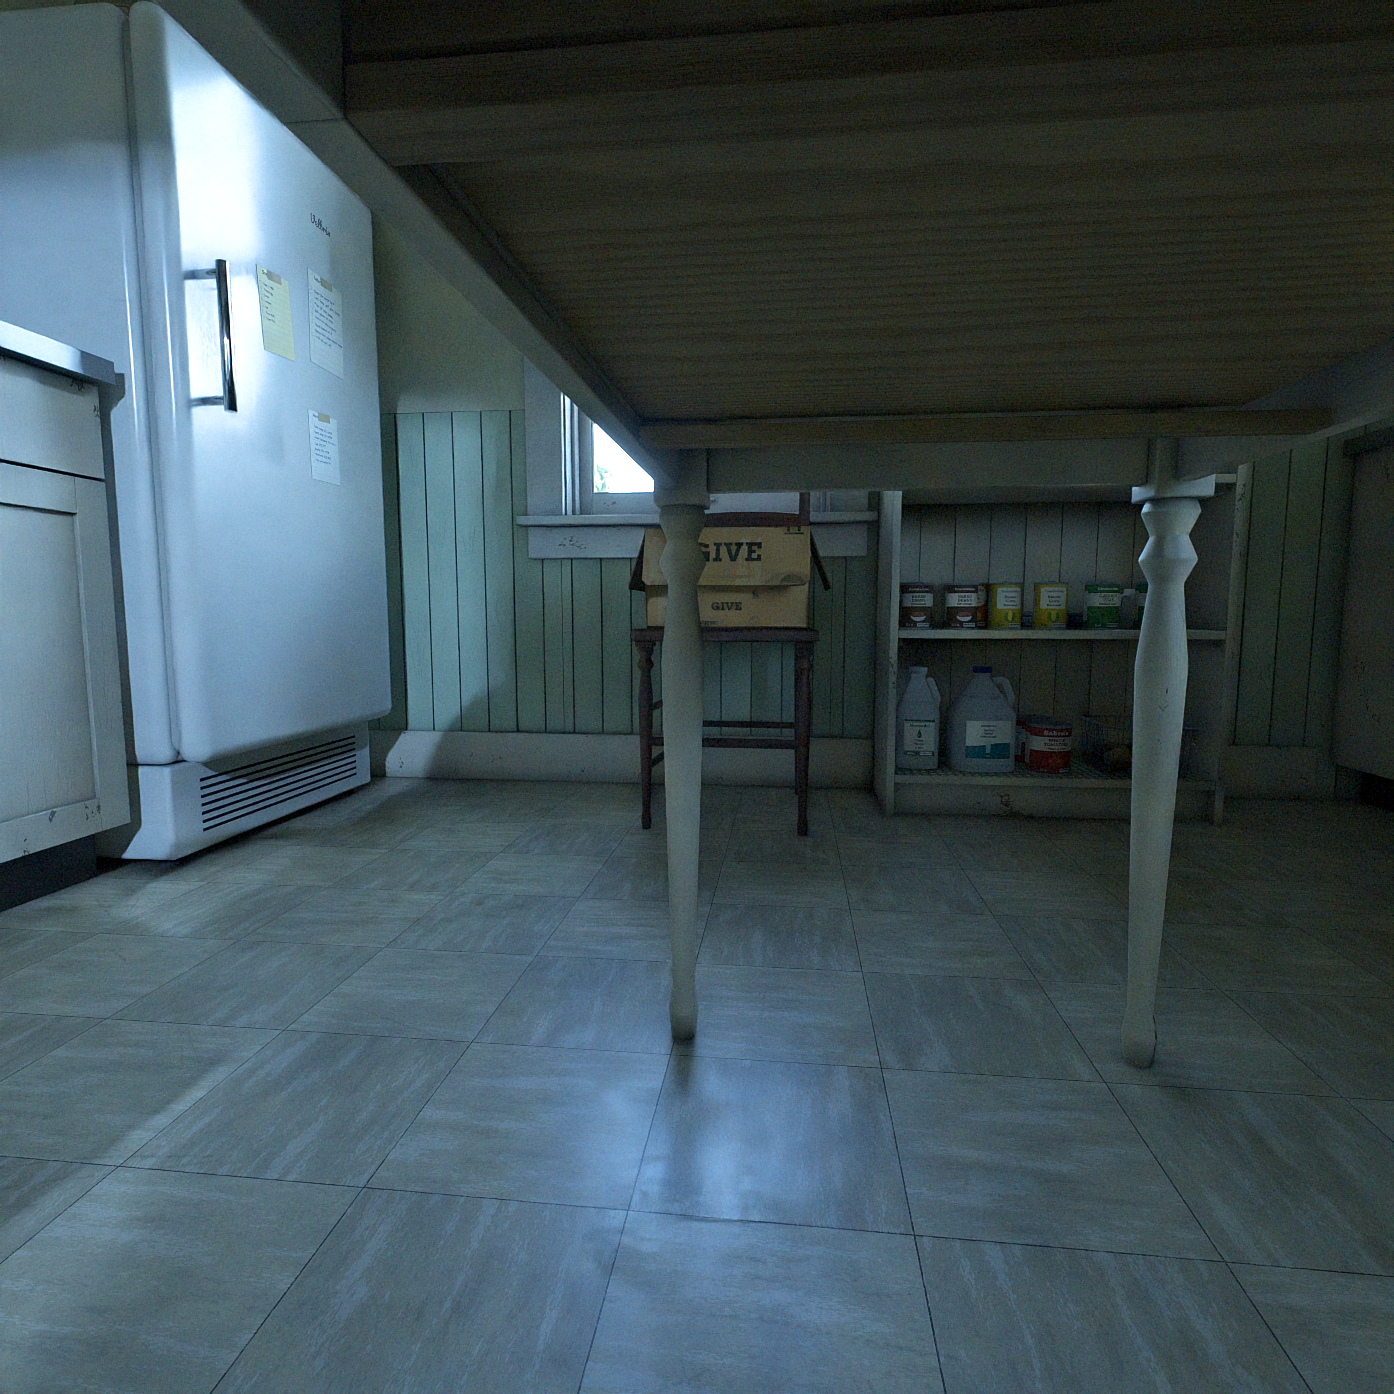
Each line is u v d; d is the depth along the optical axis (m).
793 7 0.195
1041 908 1.298
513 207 0.290
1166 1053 0.871
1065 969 1.076
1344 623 1.992
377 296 2.202
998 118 0.205
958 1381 0.499
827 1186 0.669
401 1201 0.651
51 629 1.283
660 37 0.204
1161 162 0.260
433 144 0.217
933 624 2.114
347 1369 0.507
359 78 0.203
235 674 1.520
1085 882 1.423
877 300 0.376
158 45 1.327
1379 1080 0.821
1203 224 0.302
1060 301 0.377
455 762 2.301
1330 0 0.177
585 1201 0.651
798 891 1.376
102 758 1.372
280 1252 0.599
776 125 0.208
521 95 0.199
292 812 1.825
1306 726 2.047
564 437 2.184
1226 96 0.197
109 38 1.327
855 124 0.208
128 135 1.355
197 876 1.452
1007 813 1.887
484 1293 0.563
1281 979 1.047
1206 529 1.853
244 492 1.539
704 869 1.494
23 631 1.236
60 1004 0.978
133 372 1.383
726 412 0.586
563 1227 0.624
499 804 1.998
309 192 1.733
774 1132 0.738
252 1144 0.721
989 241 0.316
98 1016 0.949
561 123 0.208
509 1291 0.565
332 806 1.976
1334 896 1.354
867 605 2.140
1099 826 1.796
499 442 2.206
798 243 0.318
